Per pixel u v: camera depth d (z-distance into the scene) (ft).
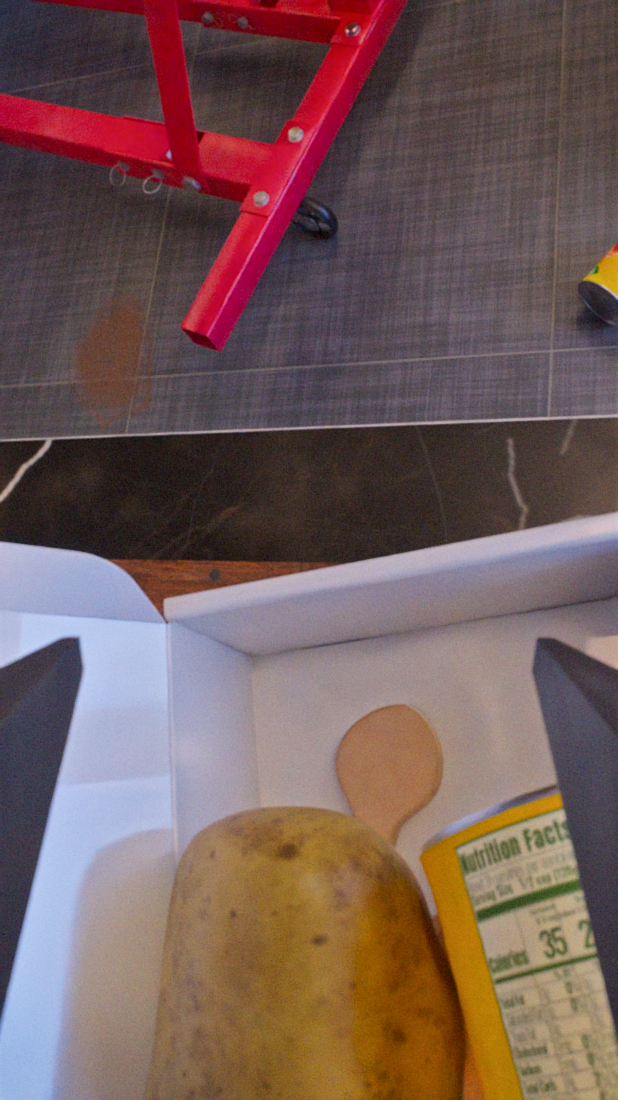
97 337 4.508
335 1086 0.567
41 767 0.354
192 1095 0.598
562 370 3.631
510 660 0.947
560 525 0.764
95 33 5.211
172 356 4.319
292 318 4.150
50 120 4.467
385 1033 0.590
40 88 5.230
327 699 1.001
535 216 3.880
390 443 1.078
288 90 4.574
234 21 4.376
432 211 4.065
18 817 0.326
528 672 0.937
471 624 0.972
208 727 0.901
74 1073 0.687
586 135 3.914
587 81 3.993
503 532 0.999
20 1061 0.670
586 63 4.023
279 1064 0.577
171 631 0.862
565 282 3.741
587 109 3.951
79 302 4.626
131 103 4.934
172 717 0.832
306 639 0.988
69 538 1.196
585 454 0.994
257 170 3.912
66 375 4.509
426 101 4.259
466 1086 0.699
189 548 1.129
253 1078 0.581
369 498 1.066
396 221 4.115
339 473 1.089
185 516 1.145
